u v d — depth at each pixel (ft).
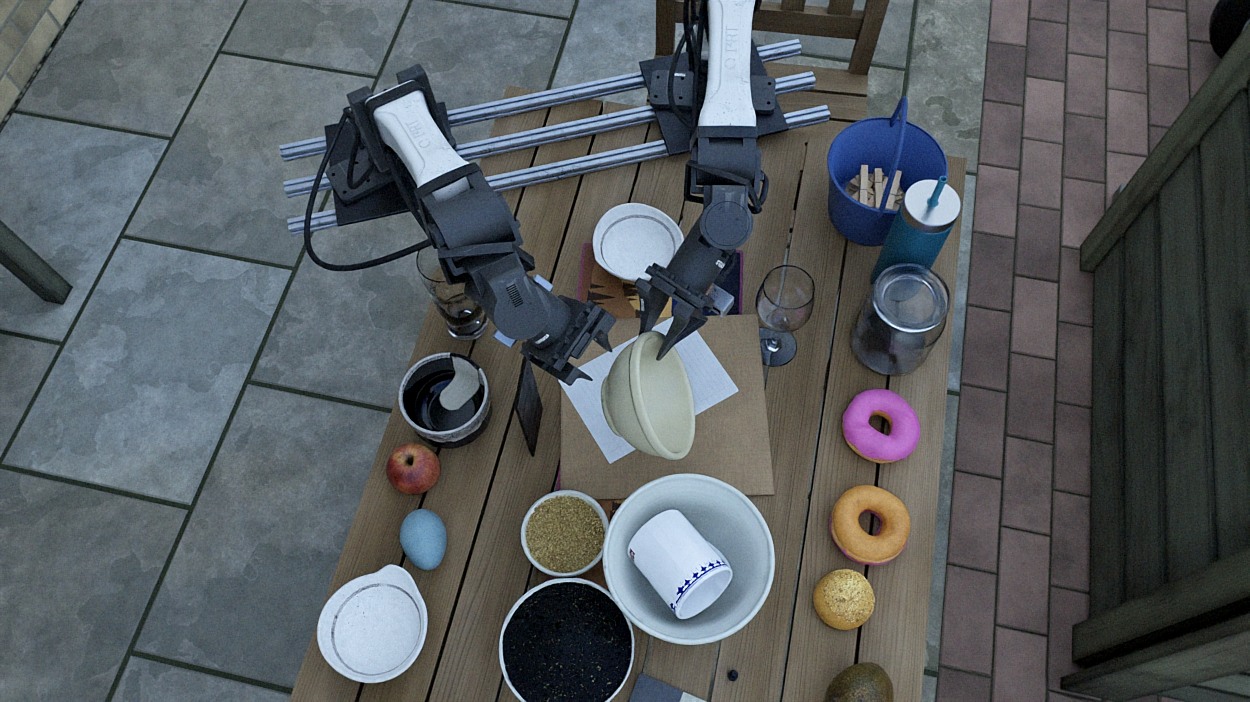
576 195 4.970
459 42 8.581
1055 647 6.185
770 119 4.994
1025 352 7.106
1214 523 4.935
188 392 7.133
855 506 4.044
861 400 4.248
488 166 5.015
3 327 7.414
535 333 3.085
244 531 6.653
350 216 4.793
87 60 8.594
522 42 8.563
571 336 3.338
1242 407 4.841
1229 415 4.950
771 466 4.239
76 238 7.759
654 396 4.030
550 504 4.064
